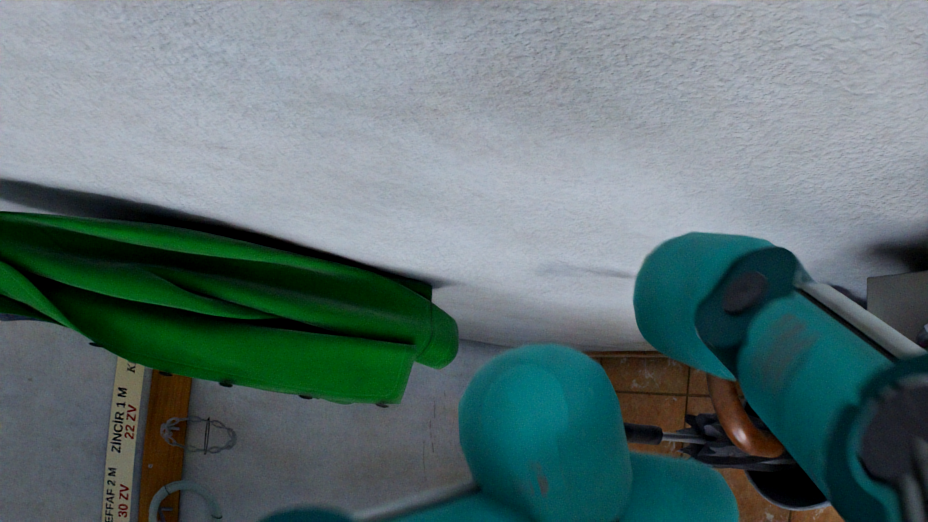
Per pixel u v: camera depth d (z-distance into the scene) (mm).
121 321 664
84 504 1240
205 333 706
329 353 770
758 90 286
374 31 278
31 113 398
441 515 74
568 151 397
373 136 407
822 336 62
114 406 1313
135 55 309
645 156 388
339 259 846
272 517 67
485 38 276
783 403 64
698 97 303
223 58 311
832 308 65
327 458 1605
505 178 461
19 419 1180
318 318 774
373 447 1682
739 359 74
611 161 404
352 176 493
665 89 301
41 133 441
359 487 1644
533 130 372
